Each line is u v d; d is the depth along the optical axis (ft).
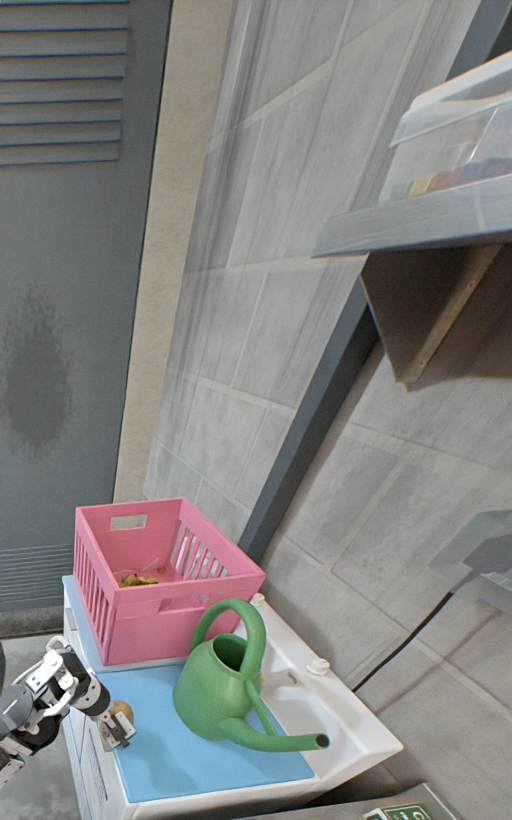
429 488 1.573
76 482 4.626
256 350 2.482
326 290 1.928
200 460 3.347
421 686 1.704
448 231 0.978
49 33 2.318
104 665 2.416
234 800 1.961
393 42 1.504
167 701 2.193
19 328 3.406
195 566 2.899
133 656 2.377
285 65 2.003
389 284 1.331
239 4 2.263
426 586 1.631
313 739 1.234
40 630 6.726
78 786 4.025
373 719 1.717
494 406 1.337
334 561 2.083
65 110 2.540
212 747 1.958
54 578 5.792
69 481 4.605
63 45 2.349
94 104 2.536
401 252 1.268
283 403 2.307
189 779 1.836
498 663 1.416
